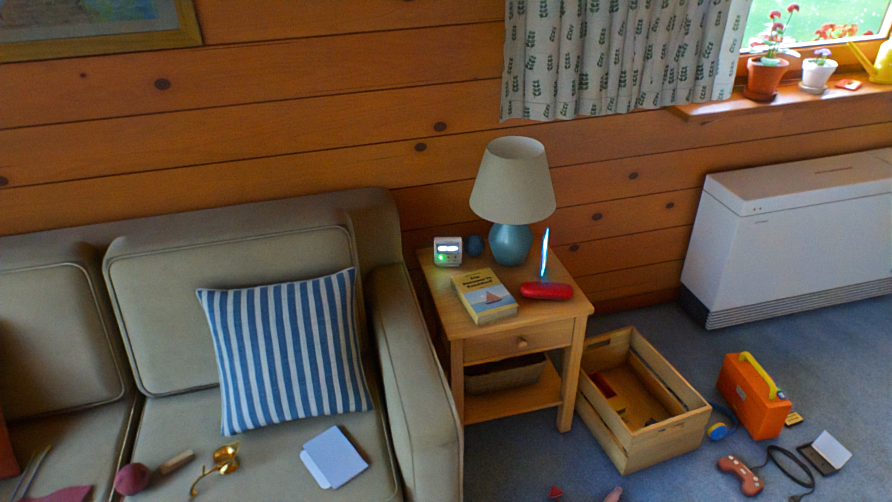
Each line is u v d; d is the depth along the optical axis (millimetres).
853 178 2175
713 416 2063
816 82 2040
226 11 1571
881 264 2427
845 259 2354
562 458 1935
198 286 1530
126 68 1586
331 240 1590
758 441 1971
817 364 2259
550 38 1608
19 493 1402
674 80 1778
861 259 2378
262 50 1645
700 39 1726
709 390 2163
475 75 1834
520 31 1625
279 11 1602
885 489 1812
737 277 2255
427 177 1986
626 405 1985
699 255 2351
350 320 1549
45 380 1524
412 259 2153
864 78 2185
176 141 1721
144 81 1614
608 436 1906
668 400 2046
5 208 1706
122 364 1595
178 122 1694
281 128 1776
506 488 1848
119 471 1380
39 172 1675
